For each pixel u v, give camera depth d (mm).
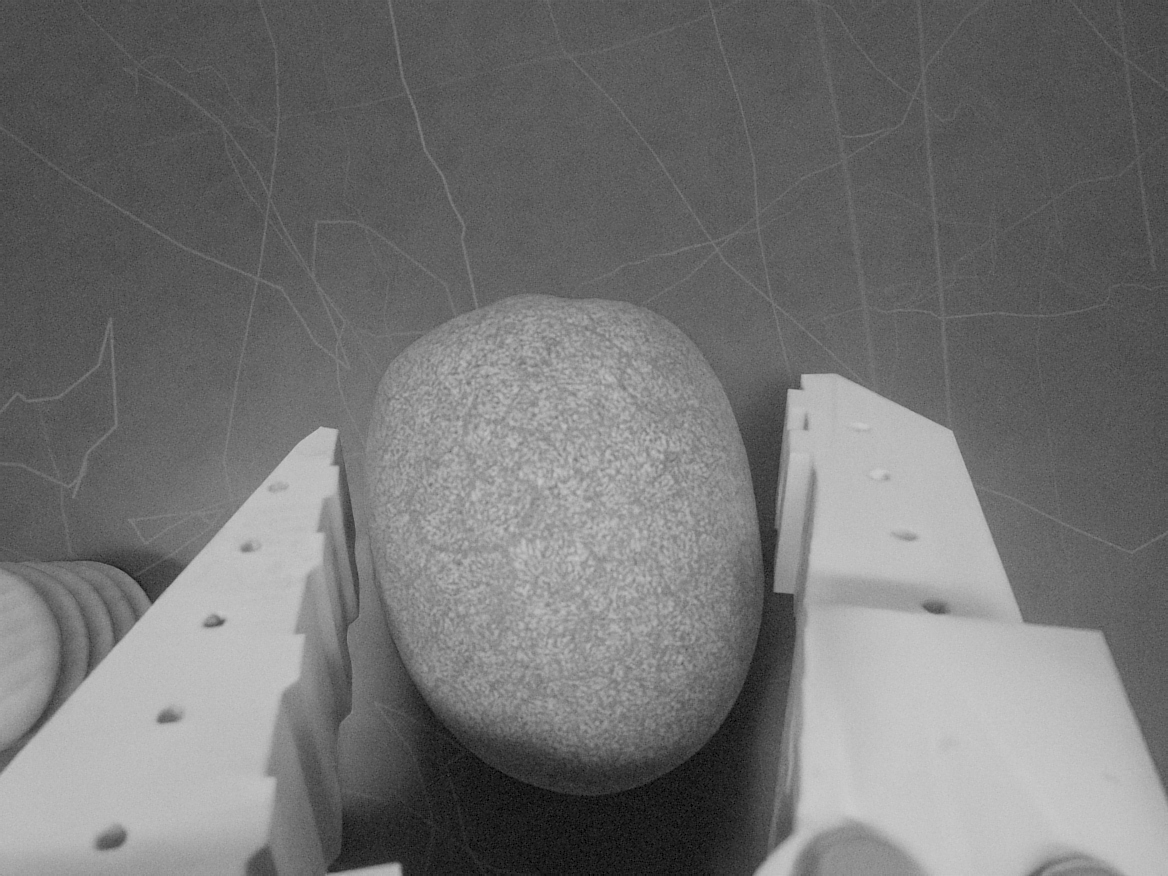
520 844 119
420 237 130
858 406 105
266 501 91
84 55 135
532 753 81
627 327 87
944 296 128
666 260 129
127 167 133
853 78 133
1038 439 125
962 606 73
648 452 80
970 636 57
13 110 134
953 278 128
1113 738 50
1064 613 122
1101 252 128
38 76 135
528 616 77
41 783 61
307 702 71
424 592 82
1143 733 119
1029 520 123
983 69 132
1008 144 131
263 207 132
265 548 84
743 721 120
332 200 131
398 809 120
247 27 135
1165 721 120
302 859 70
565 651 77
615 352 83
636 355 84
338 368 128
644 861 118
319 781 75
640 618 77
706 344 128
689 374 88
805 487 97
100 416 128
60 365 129
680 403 84
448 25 135
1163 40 133
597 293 129
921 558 79
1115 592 122
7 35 136
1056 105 132
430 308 129
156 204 132
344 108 133
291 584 79
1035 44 133
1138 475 124
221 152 133
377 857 119
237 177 132
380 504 87
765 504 124
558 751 80
